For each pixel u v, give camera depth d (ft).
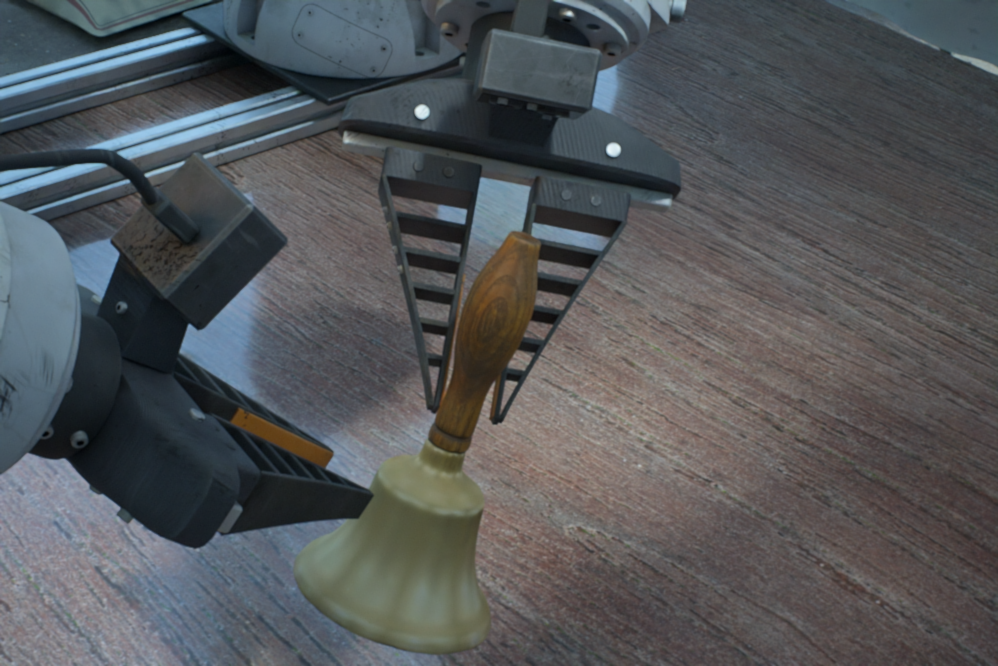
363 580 2.408
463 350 2.370
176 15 11.117
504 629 3.233
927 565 3.458
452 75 4.984
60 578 3.265
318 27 4.680
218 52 4.987
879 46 5.441
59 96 4.705
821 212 4.572
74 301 1.886
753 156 4.798
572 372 3.913
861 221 4.547
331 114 4.744
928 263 4.398
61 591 3.237
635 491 3.586
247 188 4.477
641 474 3.632
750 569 3.414
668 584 3.363
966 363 4.045
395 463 2.449
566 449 3.684
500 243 4.340
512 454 3.658
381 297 4.108
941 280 4.336
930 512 3.593
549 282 2.471
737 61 5.284
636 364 3.954
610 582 3.357
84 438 1.988
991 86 5.261
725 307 4.171
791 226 4.503
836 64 5.314
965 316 4.209
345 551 2.437
